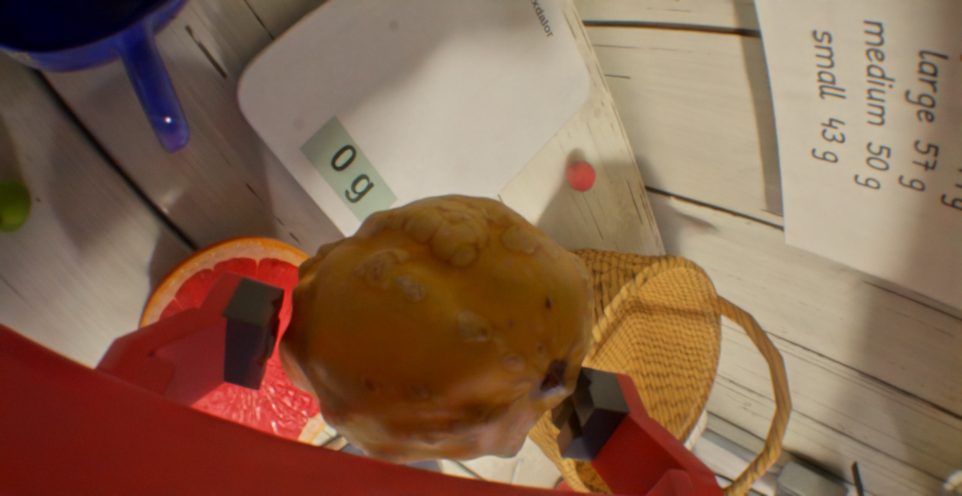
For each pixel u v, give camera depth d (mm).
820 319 457
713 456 1105
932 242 253
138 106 186
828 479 665
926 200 237
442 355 82
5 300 157
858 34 202
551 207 391
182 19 185
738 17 284
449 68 272
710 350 464
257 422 214
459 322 83
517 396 92
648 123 436
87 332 195
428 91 268
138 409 54
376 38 238
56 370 50
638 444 107
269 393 217
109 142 181
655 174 488
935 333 332
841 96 241
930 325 332
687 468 97
